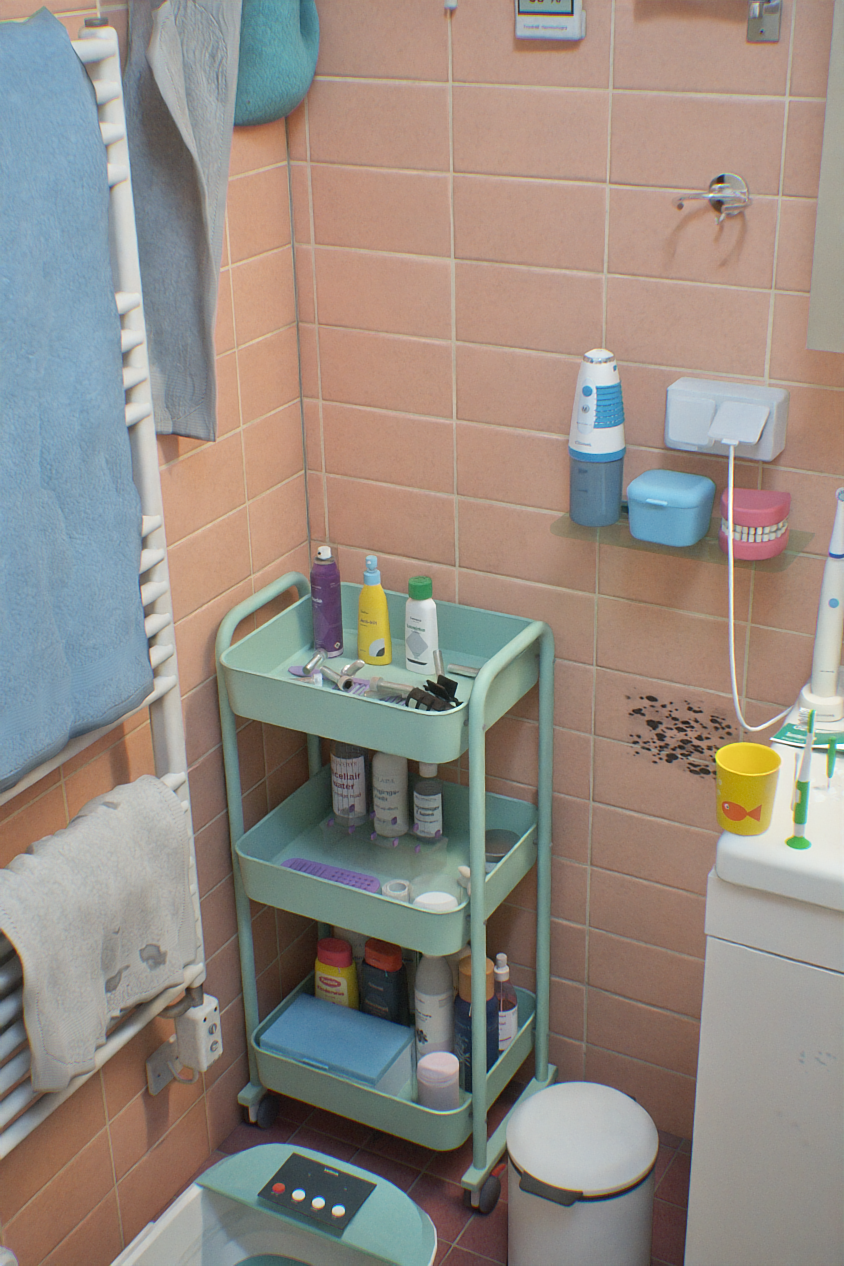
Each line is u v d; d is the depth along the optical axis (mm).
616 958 2331
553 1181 1986
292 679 2143
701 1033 1766
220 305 2013
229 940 2323
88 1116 2094
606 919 2312
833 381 1855
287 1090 2323
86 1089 2079
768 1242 1836
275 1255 2178
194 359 1905
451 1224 2261
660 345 1938
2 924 1701
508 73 1899
